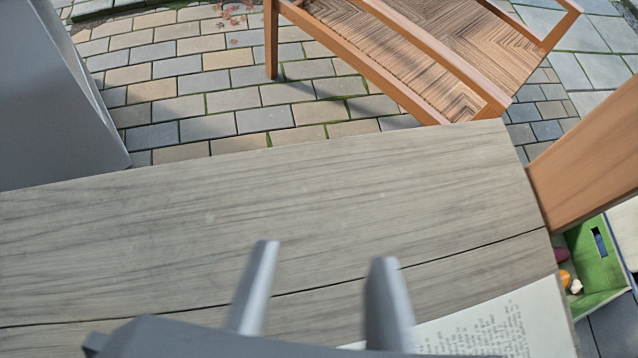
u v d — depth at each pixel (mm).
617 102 298
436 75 918
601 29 1854
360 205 373
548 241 376
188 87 1294
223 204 358
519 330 330
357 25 992
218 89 1303
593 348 1023
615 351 1022
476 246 366
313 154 391
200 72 1332
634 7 2001
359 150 399
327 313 325
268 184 372
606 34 1840
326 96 1334
